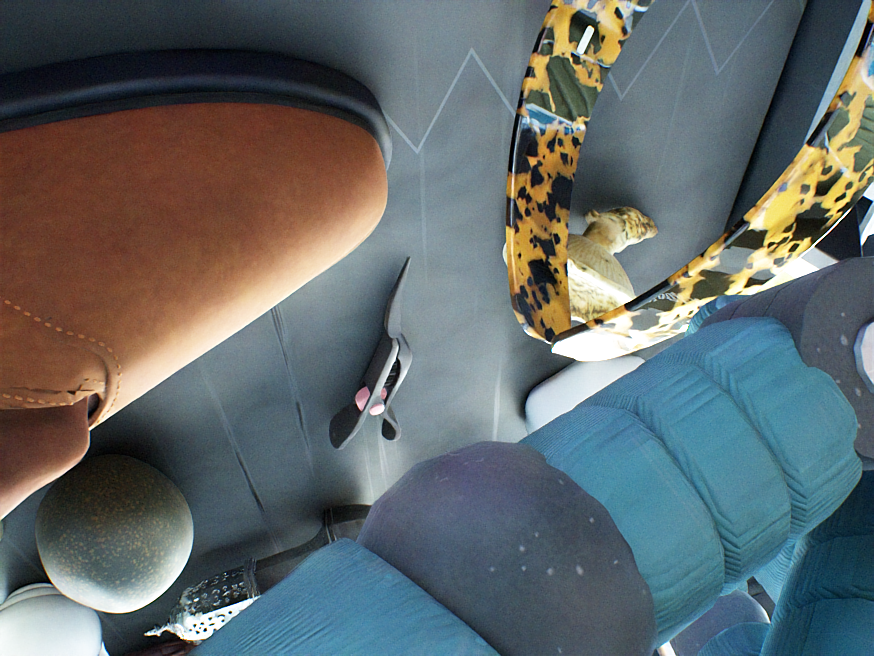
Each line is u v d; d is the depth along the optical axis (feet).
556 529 0.203
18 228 0.797
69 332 0.780
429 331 1.456
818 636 0.241
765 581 0.402
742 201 1.440
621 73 1.145
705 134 1.294
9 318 0.765
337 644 0.187
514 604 0.197
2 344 0.753
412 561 0.205
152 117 0.873
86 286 0.793
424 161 1.153
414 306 1.390
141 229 0.824
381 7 0.954
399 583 0.198
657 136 1.263
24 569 1.630
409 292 1.358
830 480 0.235
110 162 0.839
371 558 0.206
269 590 0.215
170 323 0.838
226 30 0.916
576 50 1.023
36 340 0.768
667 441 0.225
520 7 1.013
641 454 0.221
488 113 1.124
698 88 1.213
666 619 0.219
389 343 1.399
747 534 0.224
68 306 0.784
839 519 0.282
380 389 1.461
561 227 1.042
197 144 0.868
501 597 0.197
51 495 1.299
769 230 0.813
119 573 1.260
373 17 0.961
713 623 0.438
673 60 1.157
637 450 0.221
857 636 0.236
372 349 1.444
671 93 1.204
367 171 0.969
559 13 0.987
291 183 0.902
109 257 0.807
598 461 0.219
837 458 0.235
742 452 0.226
